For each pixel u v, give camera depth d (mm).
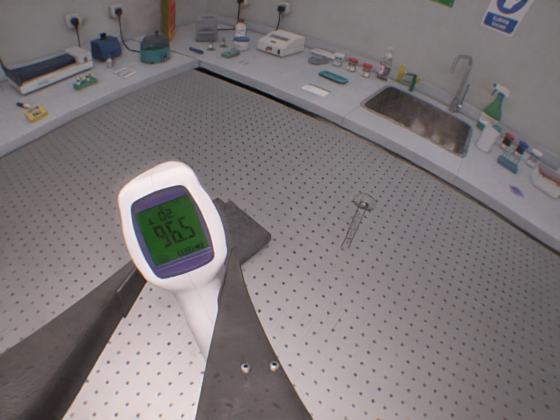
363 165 893
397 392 453
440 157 1005
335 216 732
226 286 134
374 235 705
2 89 1046
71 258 552
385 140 1045
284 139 934
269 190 767
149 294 532
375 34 1428
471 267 667
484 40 1110
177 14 1756
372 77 1464
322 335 522
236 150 866
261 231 643
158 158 803
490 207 912
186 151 838
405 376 474
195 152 839
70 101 999
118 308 125
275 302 558
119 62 1293
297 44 1518
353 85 1337
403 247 689
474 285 630
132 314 498
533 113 1132
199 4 1844
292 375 465
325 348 505
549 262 709
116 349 447
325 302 570
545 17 939
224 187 755
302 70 1383
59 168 731
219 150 860
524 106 1144
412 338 529
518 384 462
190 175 145
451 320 561
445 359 499
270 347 98
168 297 535
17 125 862
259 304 551
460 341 527
